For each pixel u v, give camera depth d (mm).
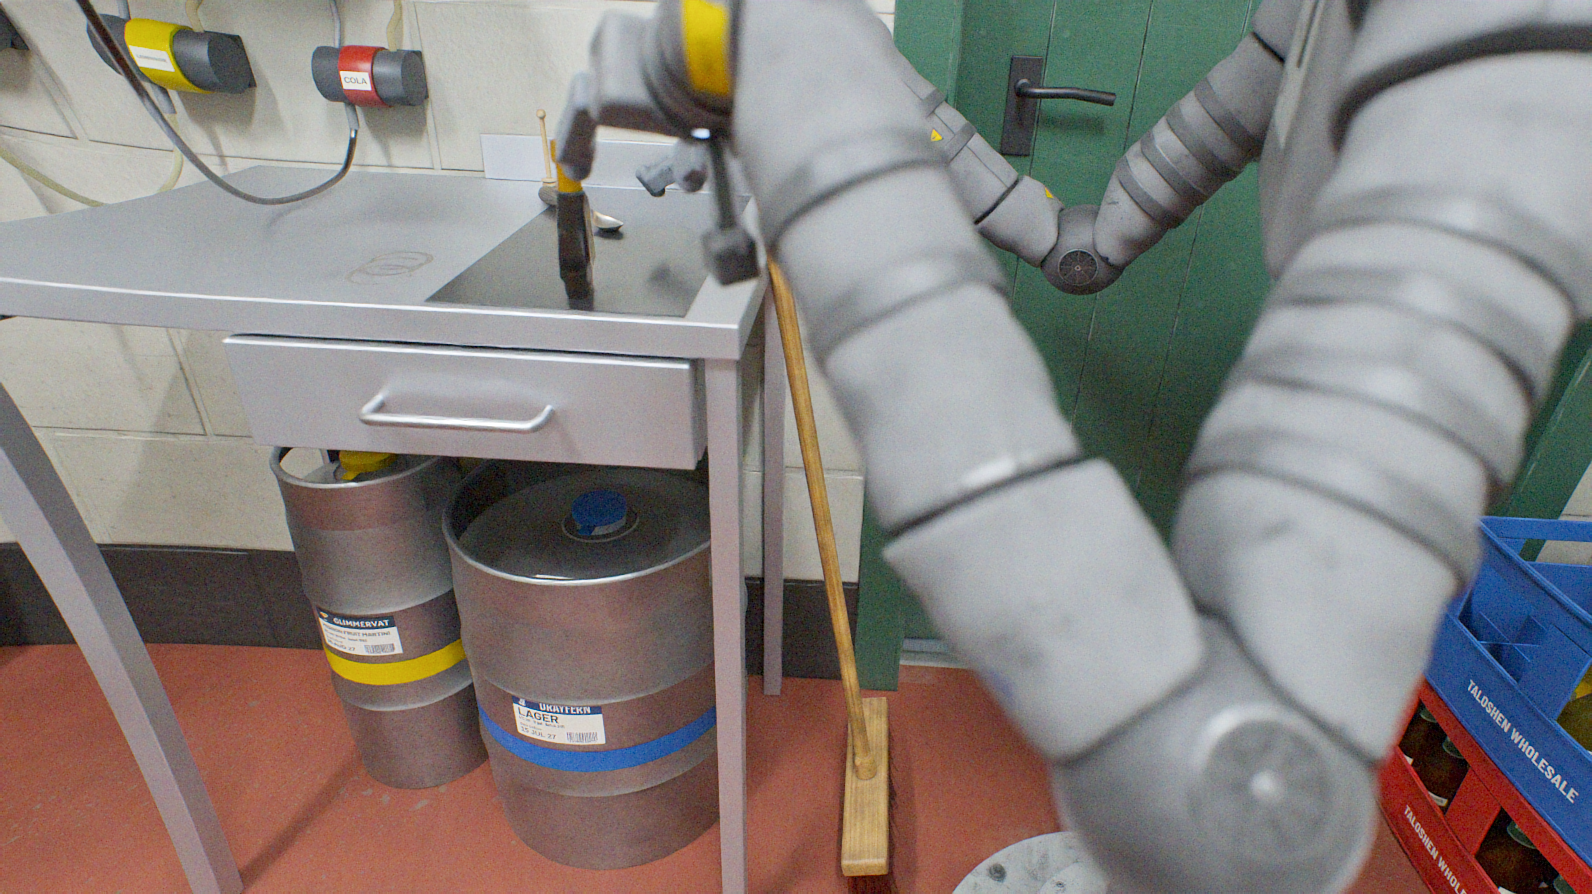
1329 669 266
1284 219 536
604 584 1073
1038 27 1246
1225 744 259
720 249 444
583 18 1146
